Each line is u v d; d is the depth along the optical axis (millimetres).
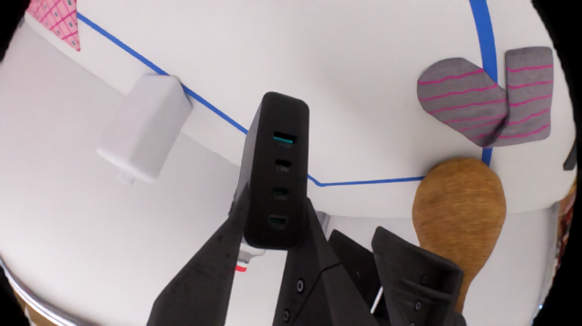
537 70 63
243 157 144
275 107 112
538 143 123
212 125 392
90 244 288
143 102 246
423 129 224
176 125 304
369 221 679
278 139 111
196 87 289
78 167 291
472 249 171
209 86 280
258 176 96
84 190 297
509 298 206
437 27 111
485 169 192
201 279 52
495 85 116
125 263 336
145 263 369
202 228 483
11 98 136
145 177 261
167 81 261
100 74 307
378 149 301
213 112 345
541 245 181
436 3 94
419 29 121
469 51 111
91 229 296
